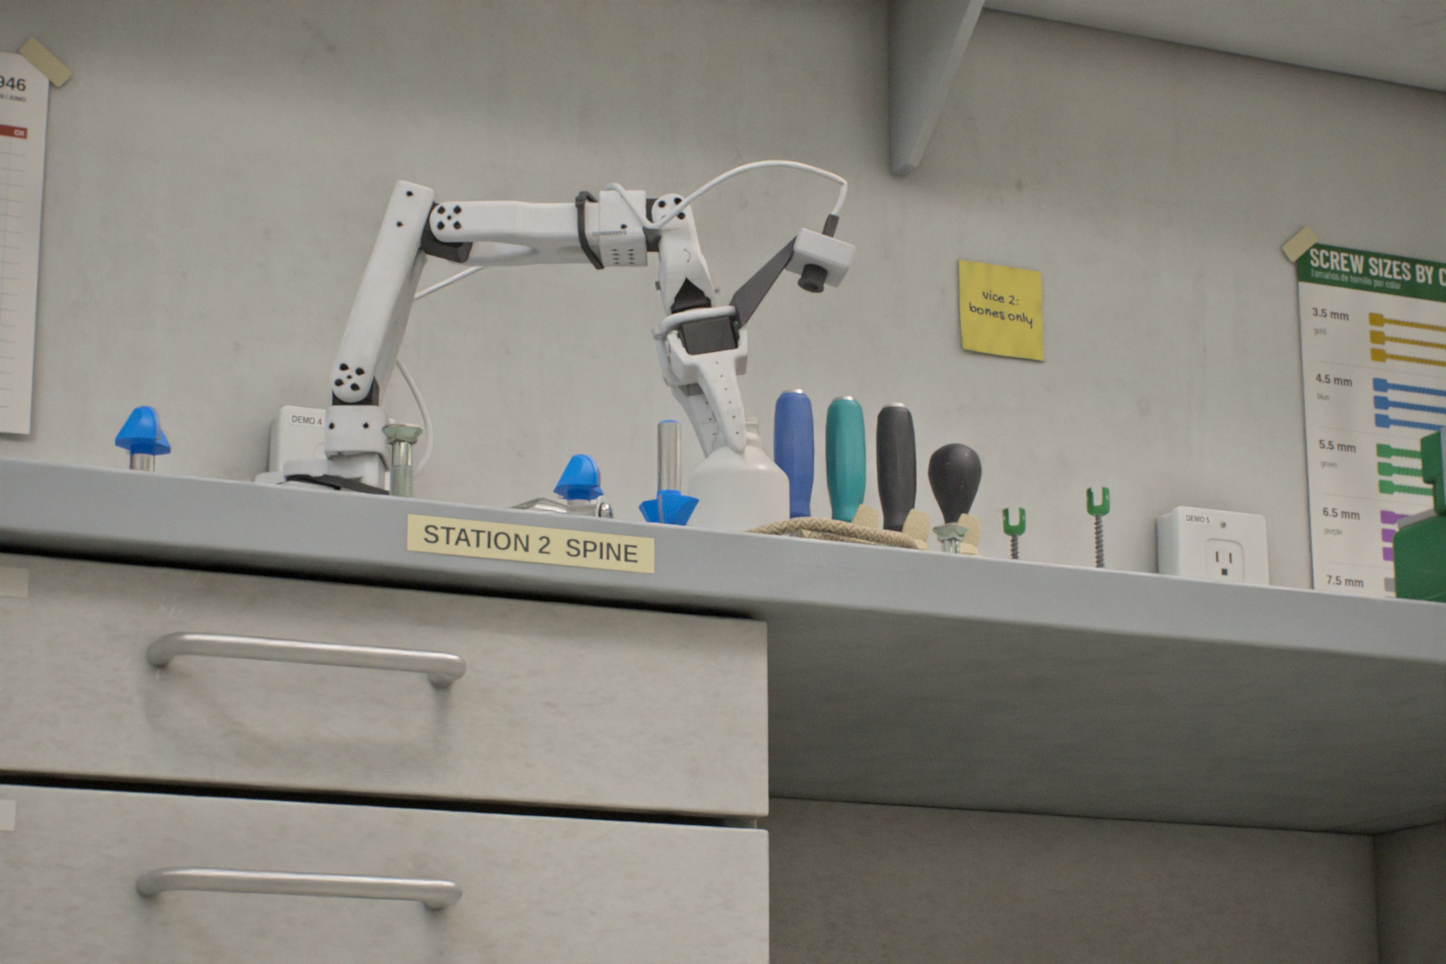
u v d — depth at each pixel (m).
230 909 1.394
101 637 1.398
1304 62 2.577
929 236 2.398
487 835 1.454
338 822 1.425
